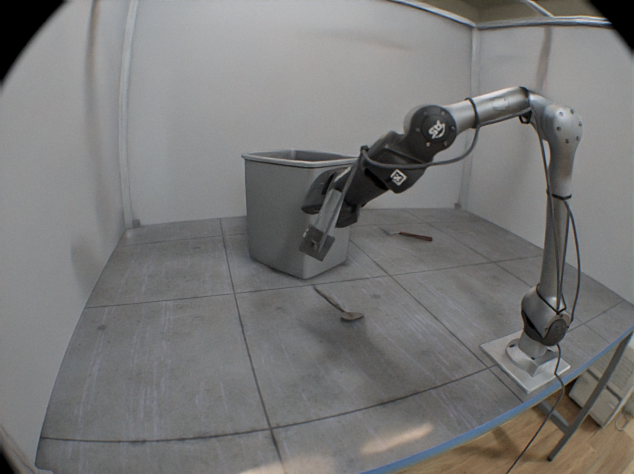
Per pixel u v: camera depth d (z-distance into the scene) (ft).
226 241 3.592
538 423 4.331
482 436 4.261
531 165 4.015
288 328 2.243
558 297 1.547
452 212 5.285
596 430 3.873
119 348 1.852
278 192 2.688
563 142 1.272
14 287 1.146
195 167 3.968
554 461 3.548
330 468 1.285
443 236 4.136
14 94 0.933
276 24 3.463
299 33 3.612
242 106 3.838
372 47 3.979
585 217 3.276
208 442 1.347
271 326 2.250
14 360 1.032
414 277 3.035
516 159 4.265
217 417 1.497
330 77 4.019
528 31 3.271
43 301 1.487
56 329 1.622
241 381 1.753
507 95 1.272
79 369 1.598
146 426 1.357
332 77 4.027
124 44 2.826
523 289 2.909
